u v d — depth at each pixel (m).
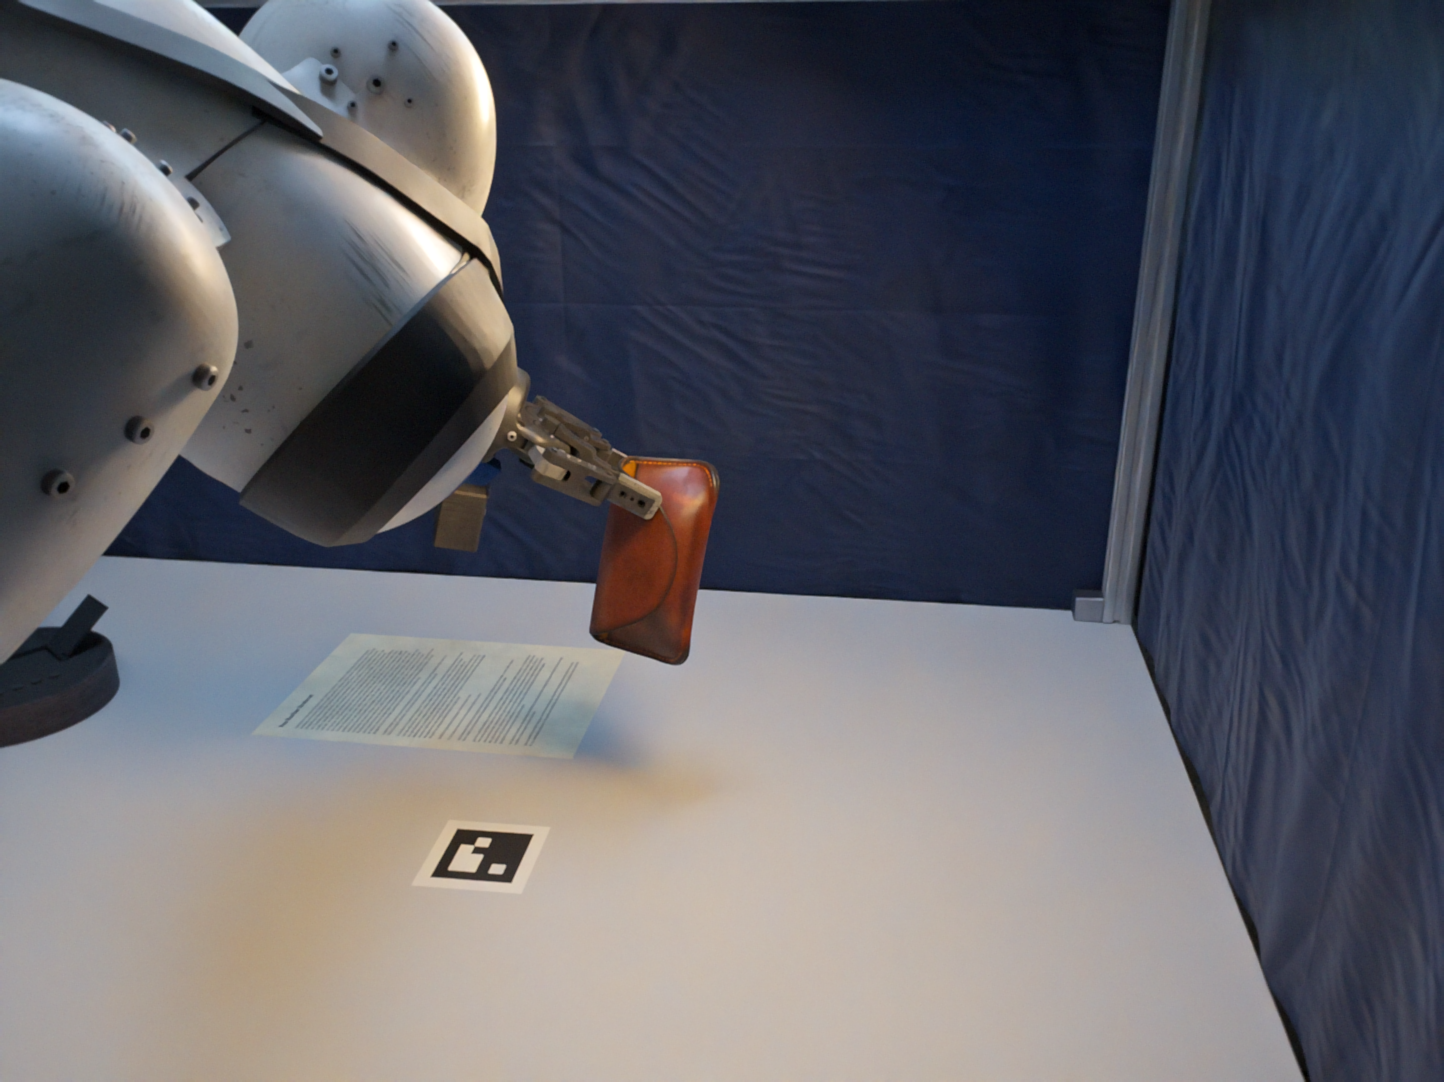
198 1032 0.754
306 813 0.975
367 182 0.361
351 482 0.353
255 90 0.336
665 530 0.914
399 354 0.347
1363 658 0.671
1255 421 0.905
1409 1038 0.591
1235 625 0.933
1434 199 0.605
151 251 0.259
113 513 0.274
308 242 0.337
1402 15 0.660
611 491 0.887
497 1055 0.736
